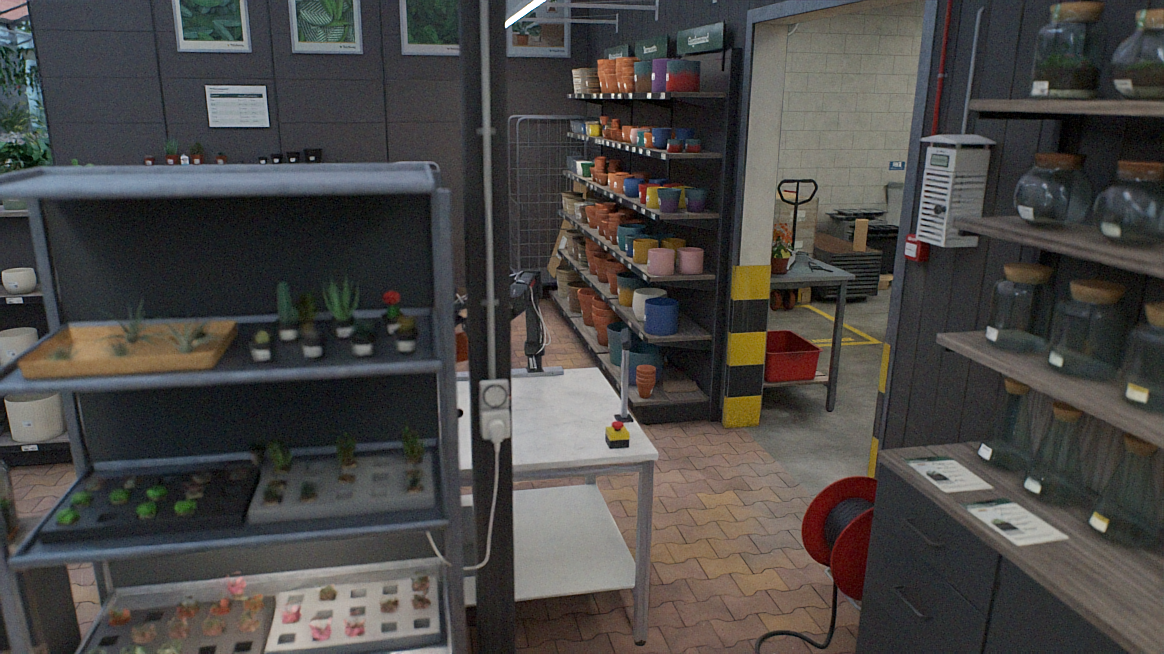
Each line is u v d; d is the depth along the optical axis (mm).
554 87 7974
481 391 1918
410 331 1733
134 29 7093
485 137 1804
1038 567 1799
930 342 2863
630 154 6389
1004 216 2471
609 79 5817
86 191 1395
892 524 2355
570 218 6852
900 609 2334
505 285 1930
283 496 1781
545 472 2635
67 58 7049
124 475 1937
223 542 1625
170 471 1961
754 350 4713
